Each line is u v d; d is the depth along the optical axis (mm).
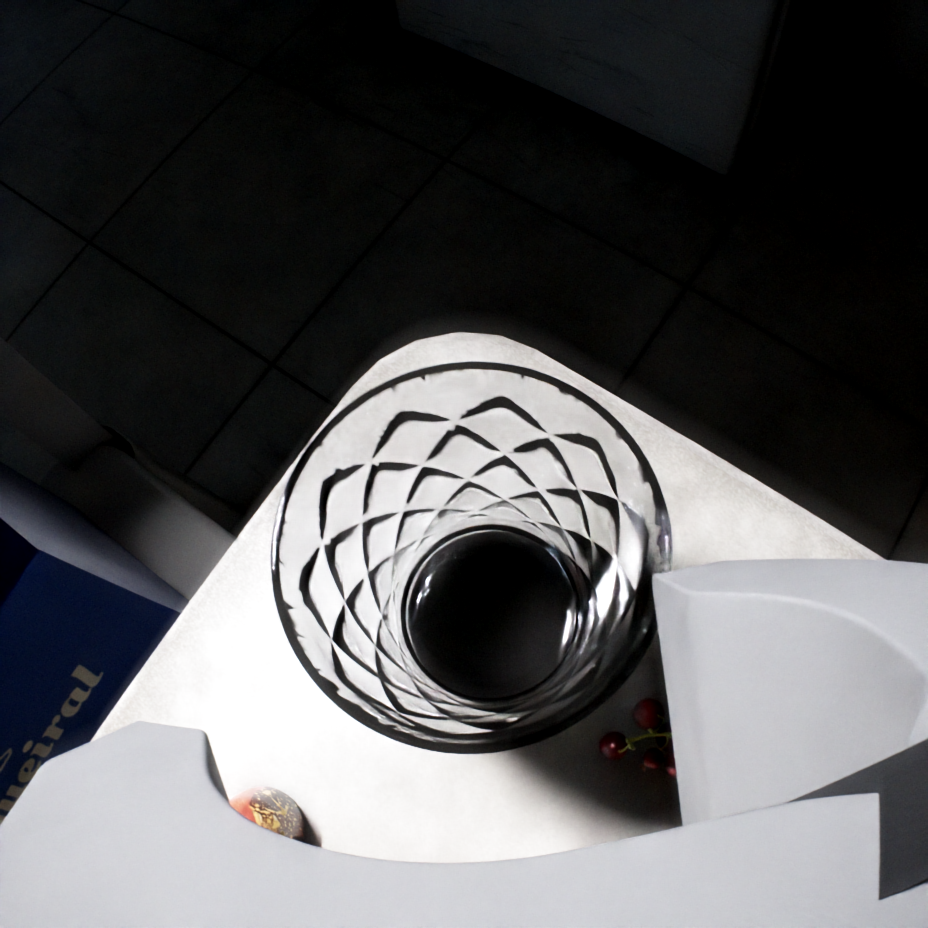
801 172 1155
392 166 1210
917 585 76
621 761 252
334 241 1172
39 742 395
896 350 1049
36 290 1194
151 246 1199
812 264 1101
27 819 68
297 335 1124
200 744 80
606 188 1167
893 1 982
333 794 255
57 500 541
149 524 579
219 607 279
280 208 1201
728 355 1065
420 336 1108
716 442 1026
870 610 72
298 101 1273
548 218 1156
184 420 1095
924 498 978
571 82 1133
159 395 1112
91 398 1120
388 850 248
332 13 1341
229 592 280
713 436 1029
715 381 1054
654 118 1094
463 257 1145
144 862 54
